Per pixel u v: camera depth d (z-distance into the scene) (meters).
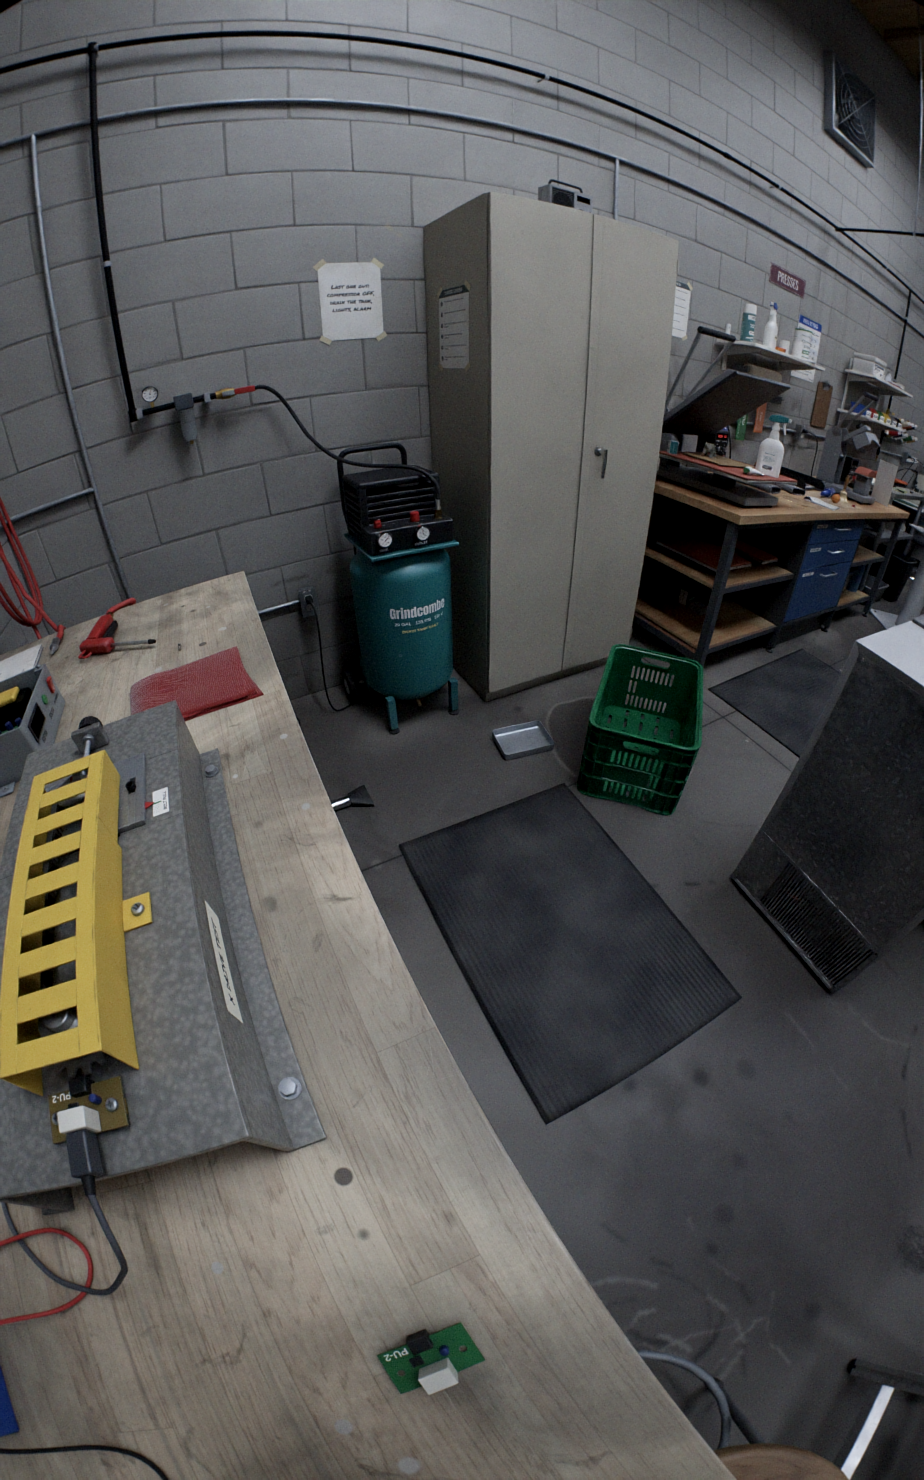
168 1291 0.166
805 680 2.232
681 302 1.688
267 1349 0.149
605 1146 0.894
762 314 1.864
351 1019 0.319
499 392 1.288
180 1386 0.119
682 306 1.704
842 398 2.495
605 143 1.079
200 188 0.808
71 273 0.803
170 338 1.091
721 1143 0.864
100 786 0.324
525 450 1.450
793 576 2.146
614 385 1.415
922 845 0.794
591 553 1.838
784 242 1.586
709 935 1.283
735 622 2.354
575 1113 0.958
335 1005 0.326
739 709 2.046
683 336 1.814
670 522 2.535
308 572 1.837
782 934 1.238
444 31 0.625
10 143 0.413
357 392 1.486
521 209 0.920
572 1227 0.762
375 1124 0.265
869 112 0.971
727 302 1.757
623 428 1.540
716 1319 0.561
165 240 0.878
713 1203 0.762
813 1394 0.366
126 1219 0.195
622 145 1.096
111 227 0.770
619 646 1.871
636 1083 0.999
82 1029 0.192
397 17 0.550
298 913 0.383
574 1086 0.999
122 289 0.917
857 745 0.907
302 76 0.644
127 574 1.487
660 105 0.971
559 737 1.931
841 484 2.433
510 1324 0.170
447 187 1.083
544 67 0.795
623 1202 0.794
